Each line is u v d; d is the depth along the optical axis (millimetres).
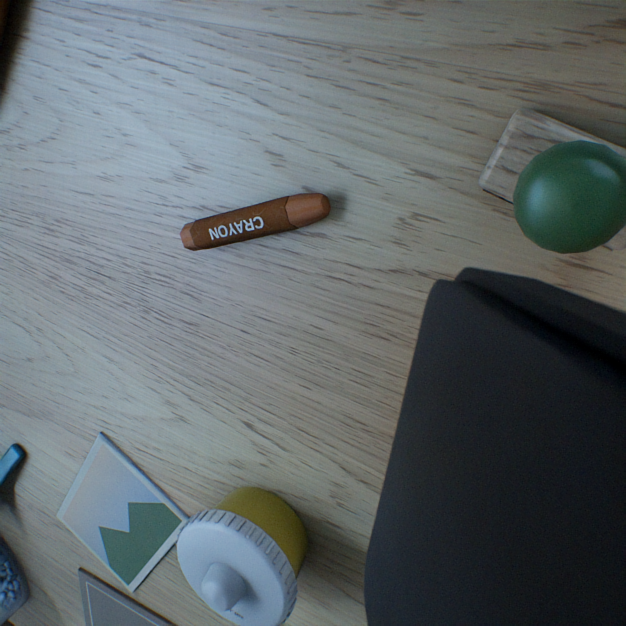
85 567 453
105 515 401
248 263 258
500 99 184
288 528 295
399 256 222
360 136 211
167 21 230
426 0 183
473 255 208
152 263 287
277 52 213
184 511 357
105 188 283
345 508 289
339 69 205
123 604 438
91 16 247
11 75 283
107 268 305
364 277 233
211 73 230
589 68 169
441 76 190
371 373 249
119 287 306
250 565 274
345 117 211
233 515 281
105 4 241
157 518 370
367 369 249
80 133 276
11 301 359
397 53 193
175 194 263
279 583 270
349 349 250
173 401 321
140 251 288
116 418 354
